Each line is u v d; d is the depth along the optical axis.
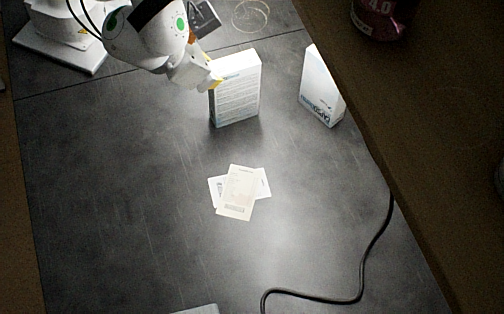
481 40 0.599
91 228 0.940
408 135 0.533
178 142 1.030
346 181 0.996
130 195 0.973
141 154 1.015
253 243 0.933
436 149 0.526
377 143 0.528
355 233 0.946
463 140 0.532
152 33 0.724
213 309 0.831
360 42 0.592
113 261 0.911
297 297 0.888
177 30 0.736
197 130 1.044
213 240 0.934
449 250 0.474
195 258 0.917
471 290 0.456
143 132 1.039
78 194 0.971
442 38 0.598
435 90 0.562
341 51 0.585
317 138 1.040
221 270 0.908
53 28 1.101
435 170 0.514
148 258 0.915
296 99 1.085
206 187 0.984
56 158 1.007
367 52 0.585
